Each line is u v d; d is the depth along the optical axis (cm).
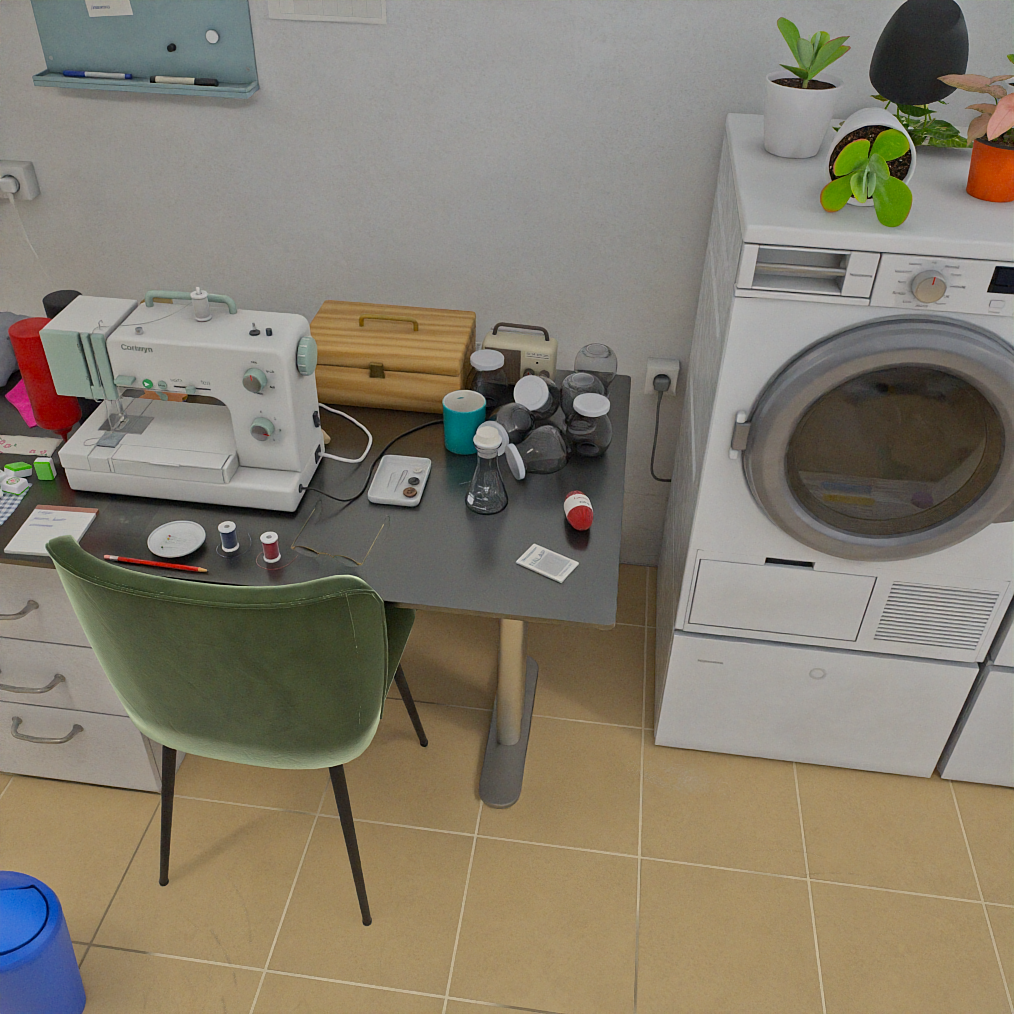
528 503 171.4
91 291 241.2
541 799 208.3
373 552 160.1
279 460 166.4
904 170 148.5
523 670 207.0
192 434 170.9
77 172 223.0
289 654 140.6
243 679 144.9
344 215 220.4
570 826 203.1
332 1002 173.6
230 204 222.6
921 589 182.3
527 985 176.7
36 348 167.1
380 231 221.5
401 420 191.9
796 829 203.7
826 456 195.1
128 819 202.4
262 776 211.5
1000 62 184.5
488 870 194.8
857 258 146.1
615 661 240.5
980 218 149.4
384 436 187.3
